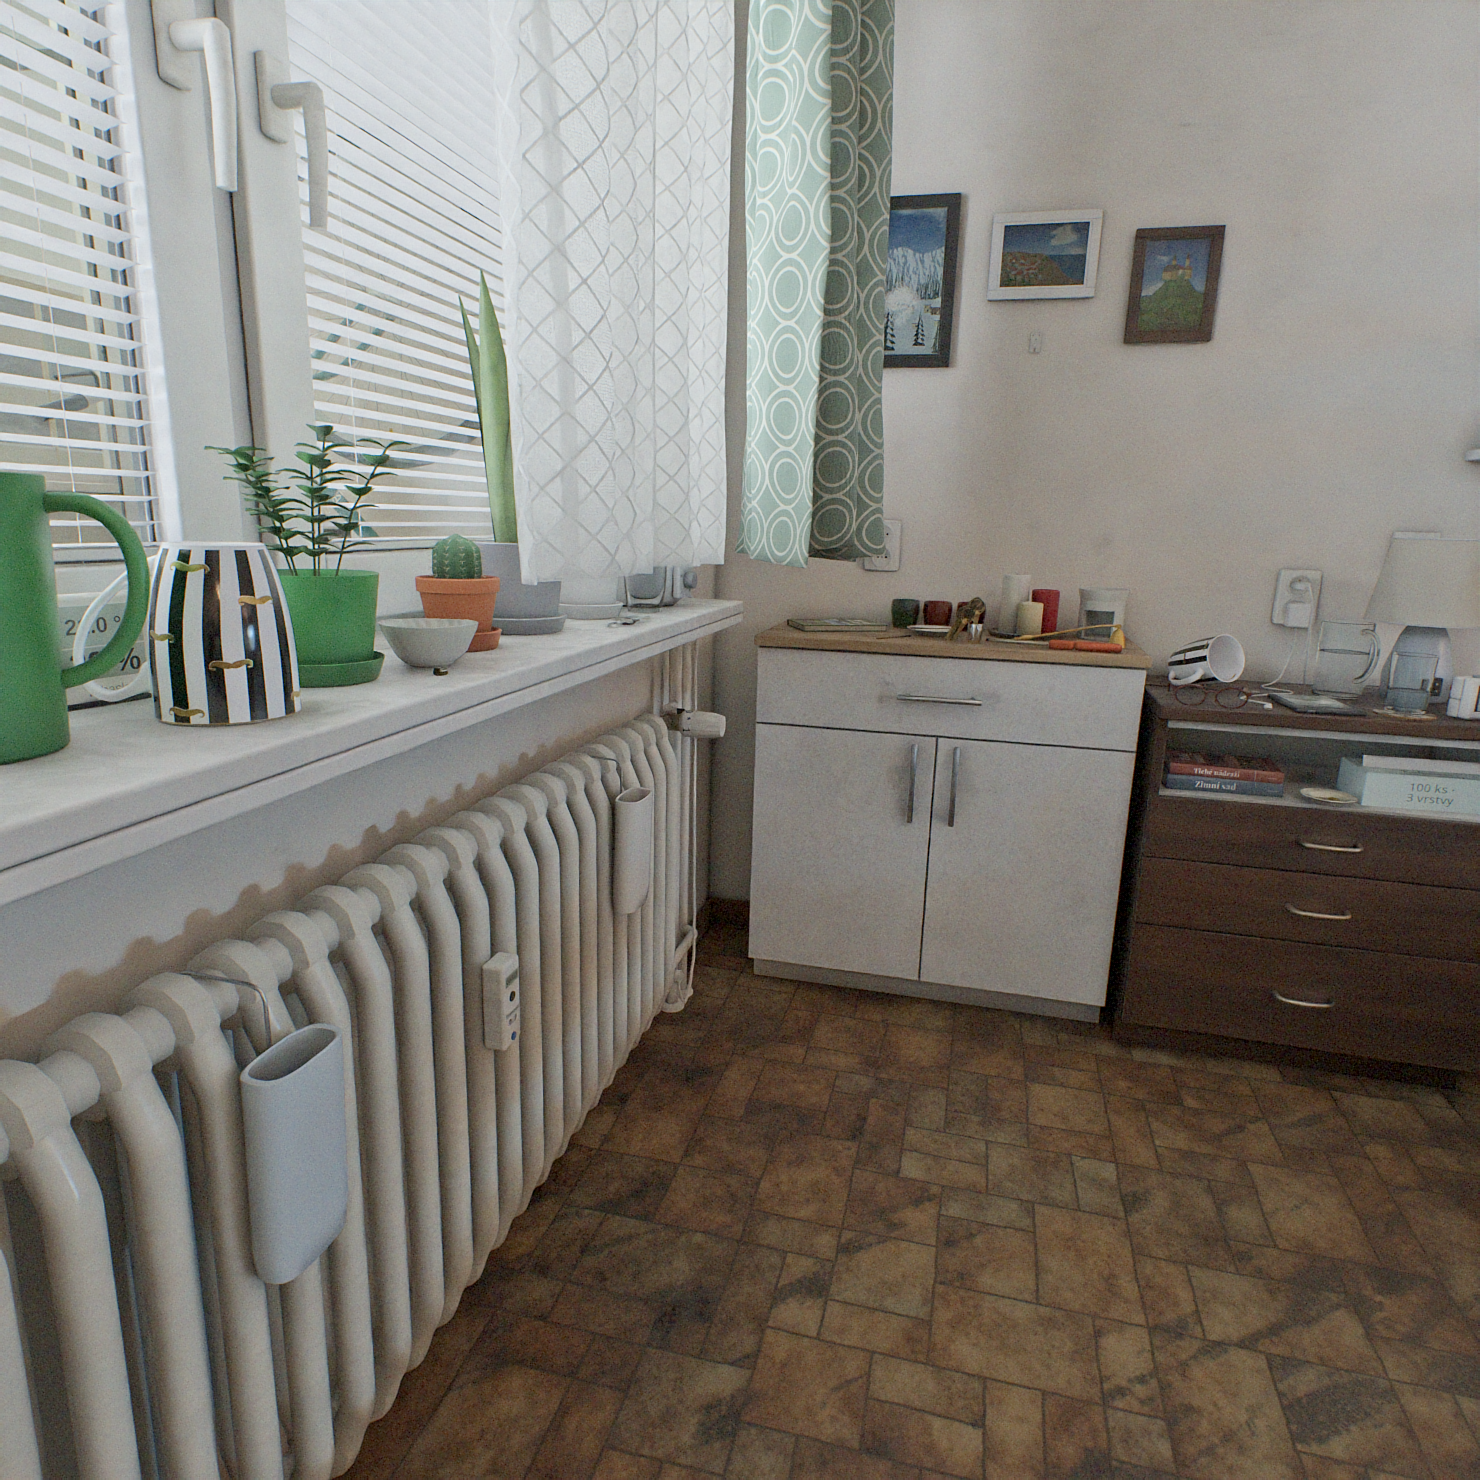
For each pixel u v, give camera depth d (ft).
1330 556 6.656
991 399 6.972
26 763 1.872
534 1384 3.875
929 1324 4.215
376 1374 3.184
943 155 6.715
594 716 5.523
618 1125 5.521
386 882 3.018
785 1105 5.752
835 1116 5.660
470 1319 4.176
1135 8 6.265
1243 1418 3.818
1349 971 5.898
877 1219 4.837
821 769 6.674
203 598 2.168
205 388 2.967
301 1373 2.696
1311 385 6.469
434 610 3.460
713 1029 6.581
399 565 4.012
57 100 2.515
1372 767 5.952
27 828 1.552
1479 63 5.900
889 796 6.595
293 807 3.126
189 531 2.951
